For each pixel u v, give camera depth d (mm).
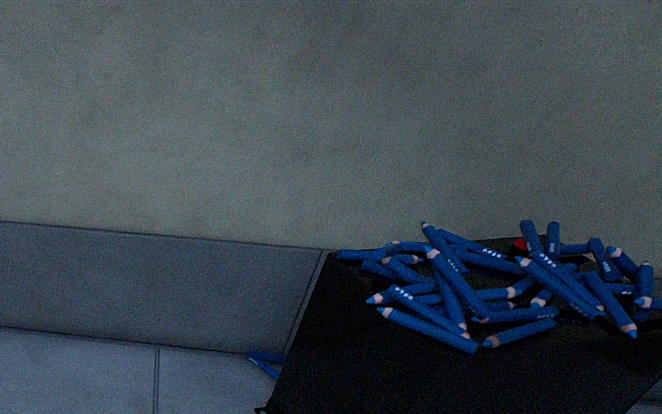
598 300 714
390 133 867
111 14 829
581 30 745
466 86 809
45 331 1248
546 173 865
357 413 811
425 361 679
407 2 758
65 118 941
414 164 890
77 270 1121
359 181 922
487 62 786
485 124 836
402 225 957
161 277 1096
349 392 824
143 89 889
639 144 818
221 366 1156
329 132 882
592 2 724
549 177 868
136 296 1136
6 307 1215
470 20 759
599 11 729
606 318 715
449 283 694
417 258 803
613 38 744
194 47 838
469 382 697
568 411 779
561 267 764
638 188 856
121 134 941
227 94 872
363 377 791
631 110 793
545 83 790
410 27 776
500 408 747
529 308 706
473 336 686
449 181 898
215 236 1032
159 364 1161
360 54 807
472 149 861
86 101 917
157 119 915
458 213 928
